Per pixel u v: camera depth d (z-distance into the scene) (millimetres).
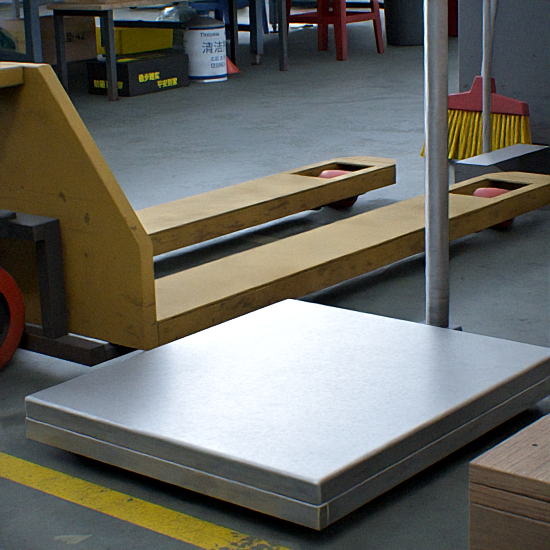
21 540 1464
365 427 1532
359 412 1578
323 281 2233
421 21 6329
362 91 4872
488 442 1685
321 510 1403
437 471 1605
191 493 1569
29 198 2022
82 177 1939
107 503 1549
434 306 1936
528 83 3525
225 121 4296
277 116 4360
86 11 4829
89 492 1580
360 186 2950
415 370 1712
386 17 6389
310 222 2888
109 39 4788
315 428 1534
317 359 1767
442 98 1860
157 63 5032
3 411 1849
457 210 2565
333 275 2252
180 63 5132
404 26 6330
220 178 3392
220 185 3306
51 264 1965
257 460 1451
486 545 1274
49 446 1722
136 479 1613
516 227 2780
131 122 4348
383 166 3019
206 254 2652
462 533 1444
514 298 2288
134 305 1929
